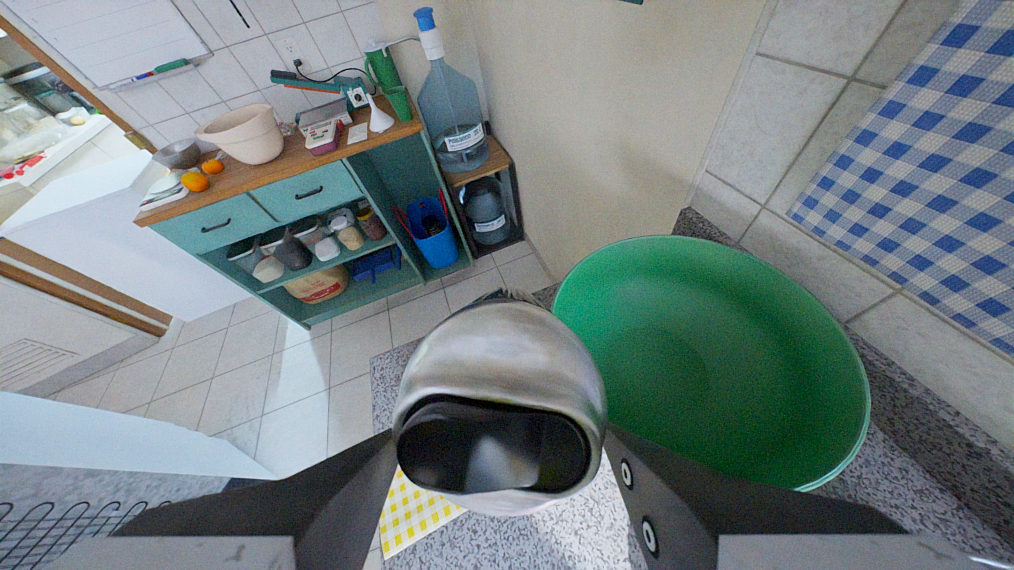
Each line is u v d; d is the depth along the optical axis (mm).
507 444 77
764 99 336
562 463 81
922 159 208
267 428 1413
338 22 1147
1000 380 249
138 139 1177
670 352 421
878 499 302
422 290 1767
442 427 73
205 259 1223
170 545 50
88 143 2007
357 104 1269
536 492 80
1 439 689
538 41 787
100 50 1000
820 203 275
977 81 177
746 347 377
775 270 342
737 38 343
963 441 272
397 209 1784
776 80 319
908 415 305
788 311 338
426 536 348
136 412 1600
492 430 75
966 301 213
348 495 70
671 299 439
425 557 337
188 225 1097
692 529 57
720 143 406
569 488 80
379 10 1163
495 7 973
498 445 76
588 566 310
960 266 210
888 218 235
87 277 1654
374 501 84
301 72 1215
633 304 452
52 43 958
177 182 1090
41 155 1748
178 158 1159
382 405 454
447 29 1276
